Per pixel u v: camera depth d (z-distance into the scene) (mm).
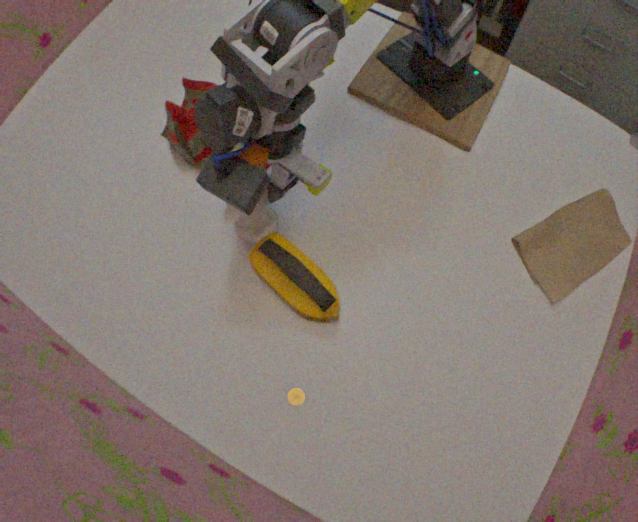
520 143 686
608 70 1146
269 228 635
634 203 650
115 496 283
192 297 621
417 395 572
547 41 1207
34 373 399
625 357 507
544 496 510
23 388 346
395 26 747
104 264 639
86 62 770
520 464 536
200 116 409
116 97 736
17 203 678
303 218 653
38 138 718
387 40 736
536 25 1180
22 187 687
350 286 620
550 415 555
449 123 679
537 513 500
